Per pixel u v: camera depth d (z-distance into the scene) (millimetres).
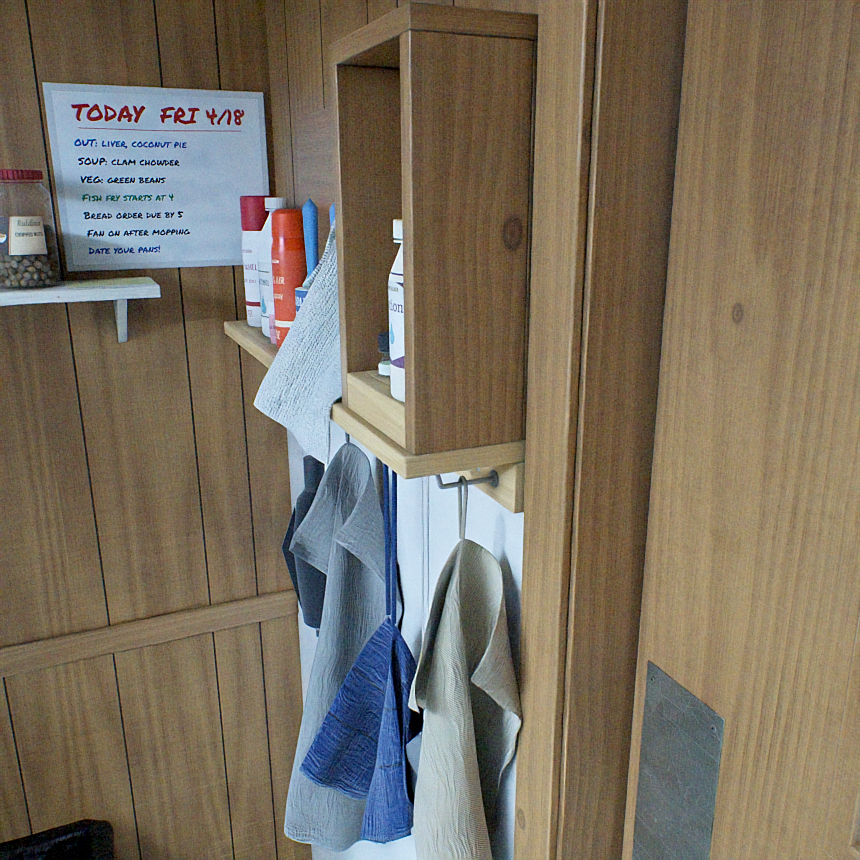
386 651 1083
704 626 685
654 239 671
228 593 1733
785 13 537
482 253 697
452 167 665
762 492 607
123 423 1551
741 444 621
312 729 1220
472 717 854
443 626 827
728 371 624
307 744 1227
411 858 1260
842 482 541
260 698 1832
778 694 617
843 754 560
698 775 714
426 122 646
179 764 1790
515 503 781
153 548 1639
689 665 709
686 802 734
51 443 1506
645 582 753
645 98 632
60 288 1315
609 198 642
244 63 1474
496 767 923
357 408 854
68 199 1405
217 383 1606
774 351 580
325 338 955
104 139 1404
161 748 1762
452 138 659
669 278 672
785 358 572
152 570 1650
